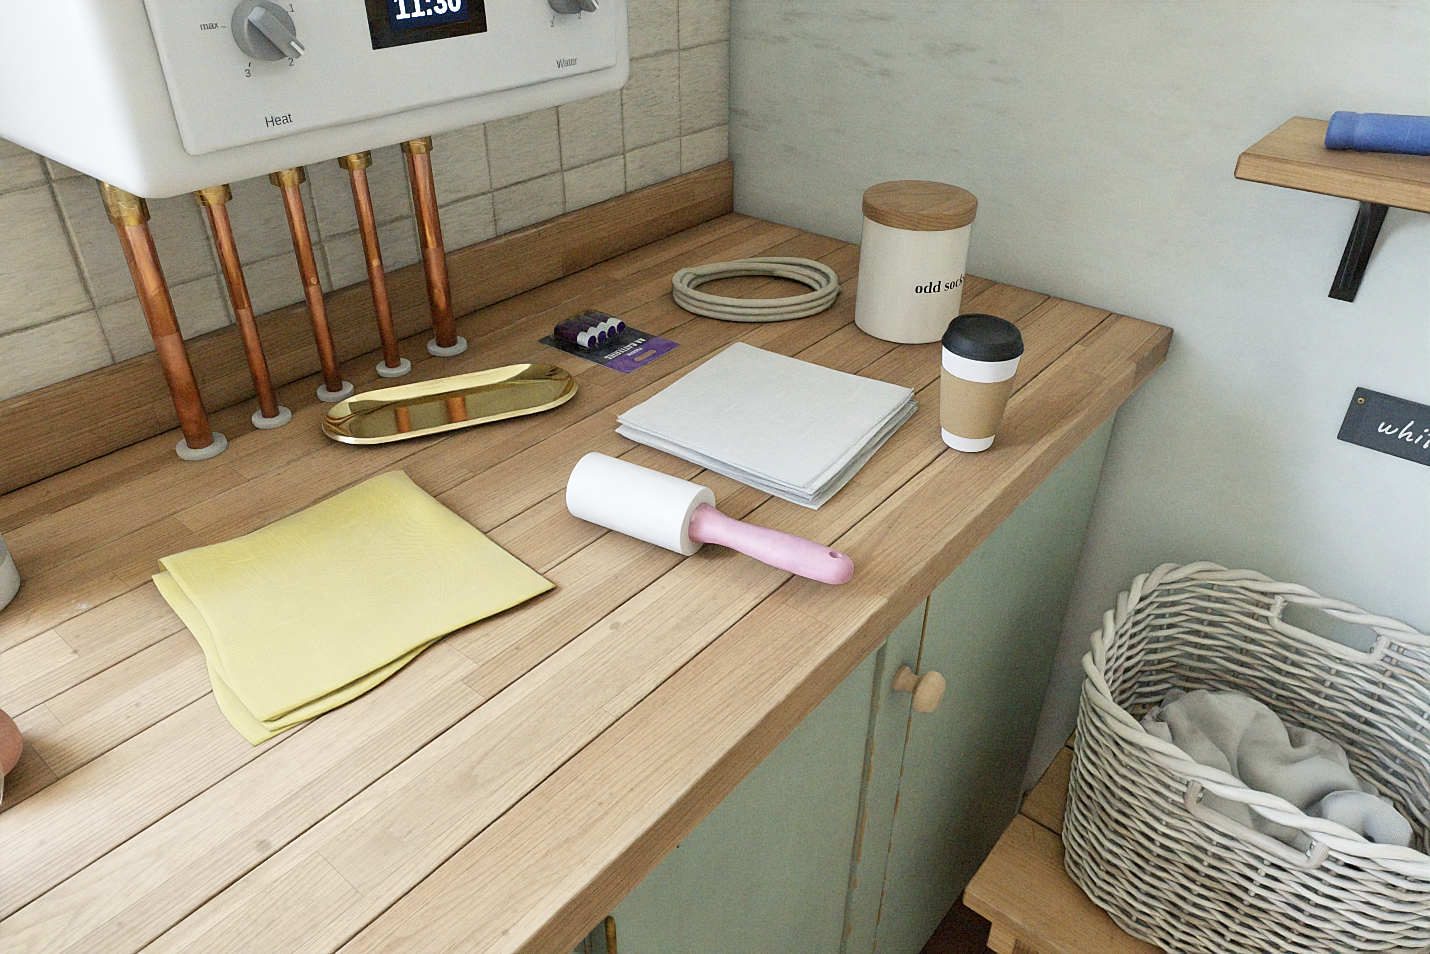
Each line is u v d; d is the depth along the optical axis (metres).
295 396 0.940
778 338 1.054
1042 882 1.052
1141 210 1.056
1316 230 0.960
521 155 1.096
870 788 0.919
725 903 0.764
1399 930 0.824
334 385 0.932
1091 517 1.248
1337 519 1.059
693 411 0.890
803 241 1.305
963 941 1.457
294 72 0.582
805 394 0.919
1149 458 1.166
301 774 0.564
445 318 1.001
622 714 0.605
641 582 0.710
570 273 1.201
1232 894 0.972
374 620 0.668
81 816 0.539
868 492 0.809
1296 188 0.808
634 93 1.195
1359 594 1.077
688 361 1.007
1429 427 0.962
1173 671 1.136
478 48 0.672
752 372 0.955
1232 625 1.092
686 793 0.557
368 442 0.852
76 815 0.540
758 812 0.752
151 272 0.766
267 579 0.704
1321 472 1.049
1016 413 0.920
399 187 0.992
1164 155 1.019
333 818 0.539
